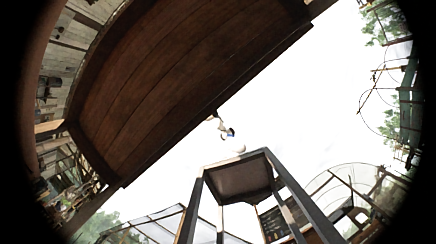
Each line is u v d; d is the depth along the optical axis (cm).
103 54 36.6
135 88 42.9
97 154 48.2
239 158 50.7
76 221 17.7
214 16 38.2
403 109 37.3
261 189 56.8
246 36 39.6
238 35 39.6
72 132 39.9
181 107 44.3
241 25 38.8
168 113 45.8
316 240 73.6
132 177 51.4
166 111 44.6
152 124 45.6
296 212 127.4
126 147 47.9
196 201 31.8
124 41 39.2
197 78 42.4
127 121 45.5
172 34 39.3
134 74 41.9
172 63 41.4
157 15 37.6
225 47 40.4
